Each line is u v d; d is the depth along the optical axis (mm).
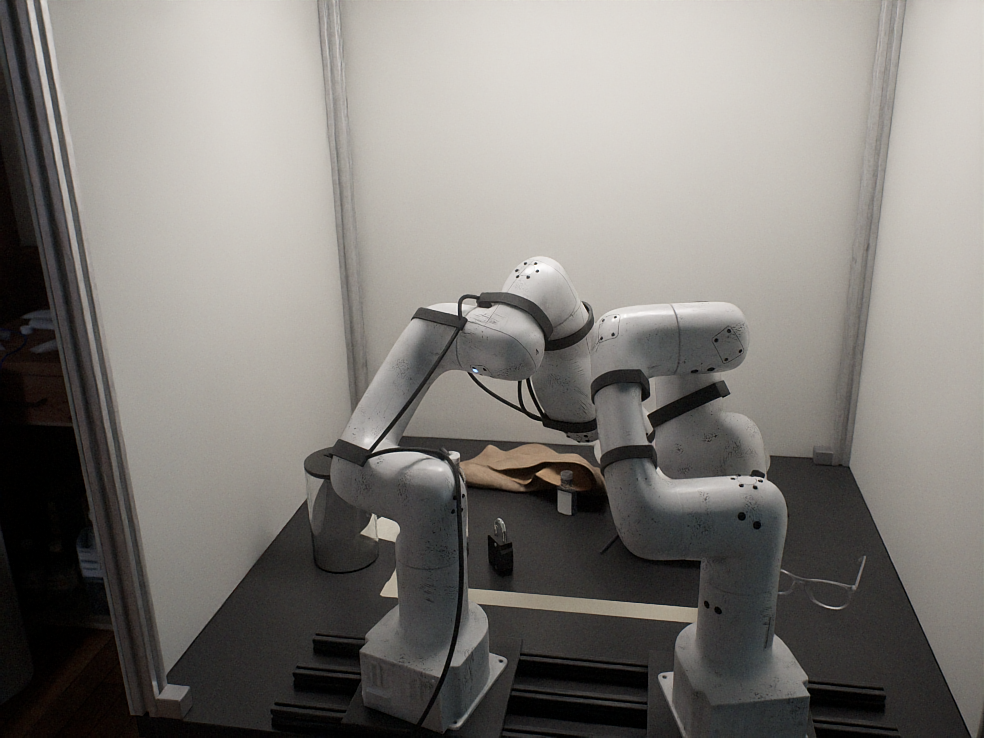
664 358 939
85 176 904
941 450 1100
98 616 2435
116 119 952
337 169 1584
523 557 1333
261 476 1345
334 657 1121
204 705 1043
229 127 1203
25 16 772
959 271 1059
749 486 878
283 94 1372
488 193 1578
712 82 1450
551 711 1015
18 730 2097
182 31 1076
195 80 1111
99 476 928
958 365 1051
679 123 1481
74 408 901
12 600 2152
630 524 866
